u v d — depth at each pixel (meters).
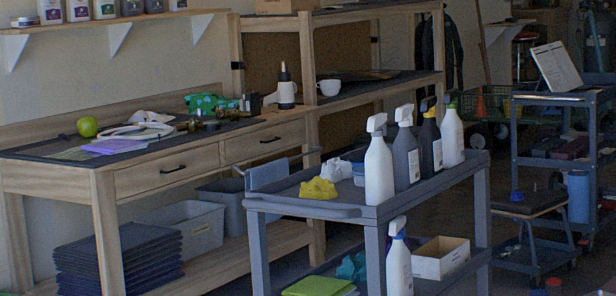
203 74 4.773
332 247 4.884
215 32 4.830
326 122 5.734
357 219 2.442
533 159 4.562
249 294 4.244
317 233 4.576
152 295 3.688
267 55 5.197
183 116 4.356
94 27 4.147
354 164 3.011
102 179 3.383
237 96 4.960
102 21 3.907
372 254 2.437
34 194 3.598
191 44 4.684
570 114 6.378
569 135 5.086
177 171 3.711
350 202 2.595
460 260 2.995
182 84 4.647
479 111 6.893
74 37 4.057
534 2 10.312
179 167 3.717
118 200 3.457
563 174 5.087
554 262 4.101
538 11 10.188
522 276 4.267
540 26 10.790
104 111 4.203
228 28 4.903
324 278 2.838
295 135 4.369
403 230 2.733
